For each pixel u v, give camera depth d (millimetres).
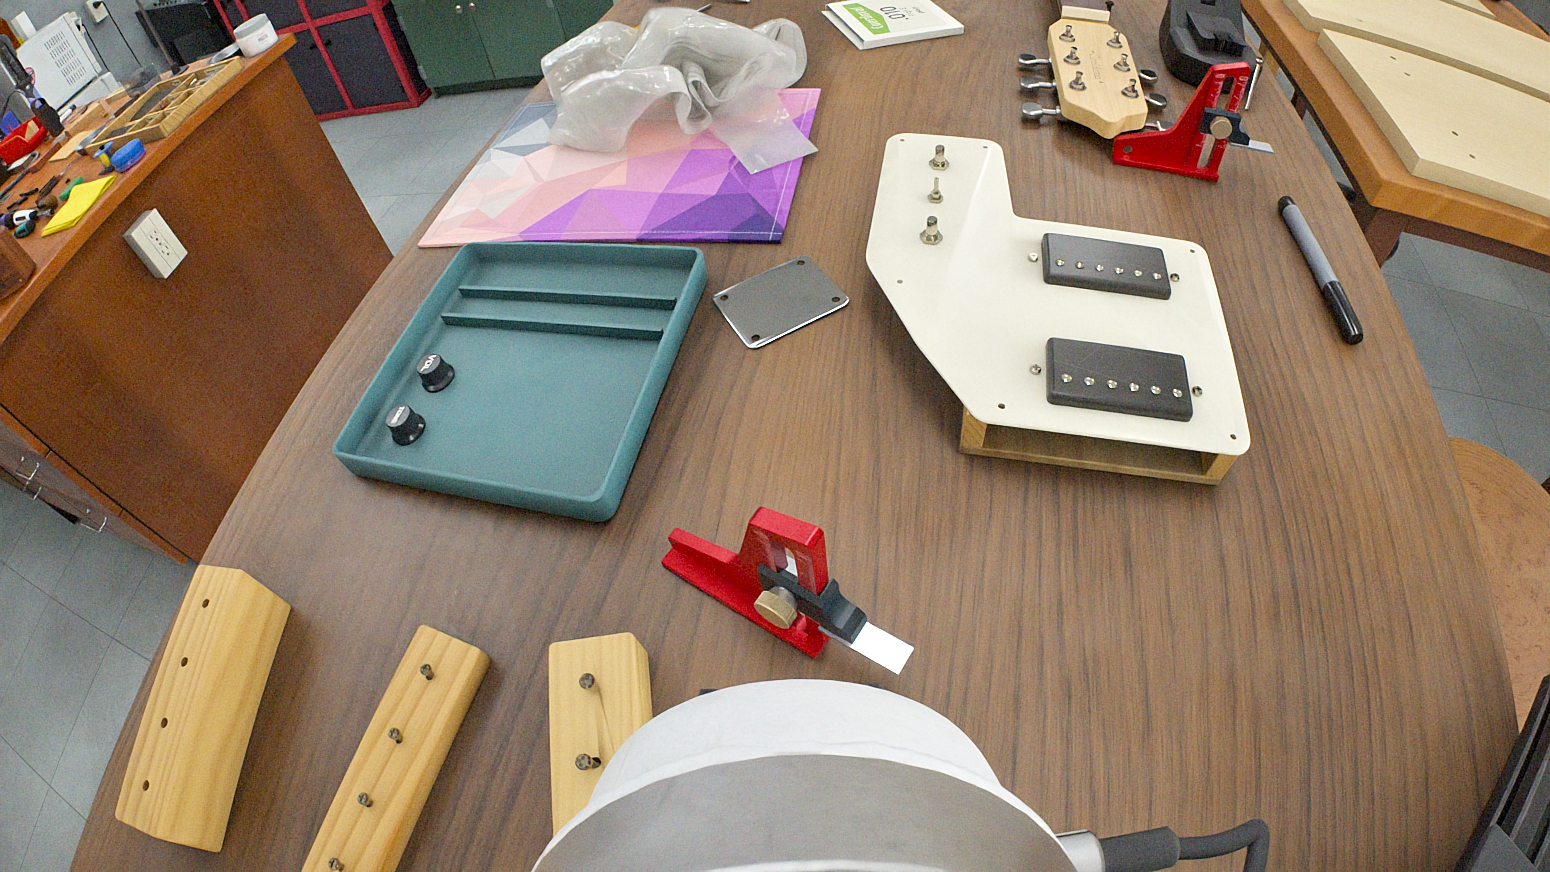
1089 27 533
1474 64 542
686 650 286
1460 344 1367
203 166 1118
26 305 781
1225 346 310
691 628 291
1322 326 354
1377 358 337
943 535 305
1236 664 255
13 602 1314
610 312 400
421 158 2244
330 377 404
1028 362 315
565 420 357
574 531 324
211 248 1182
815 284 400
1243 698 247
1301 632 258
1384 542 274
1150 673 259
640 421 340
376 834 235
